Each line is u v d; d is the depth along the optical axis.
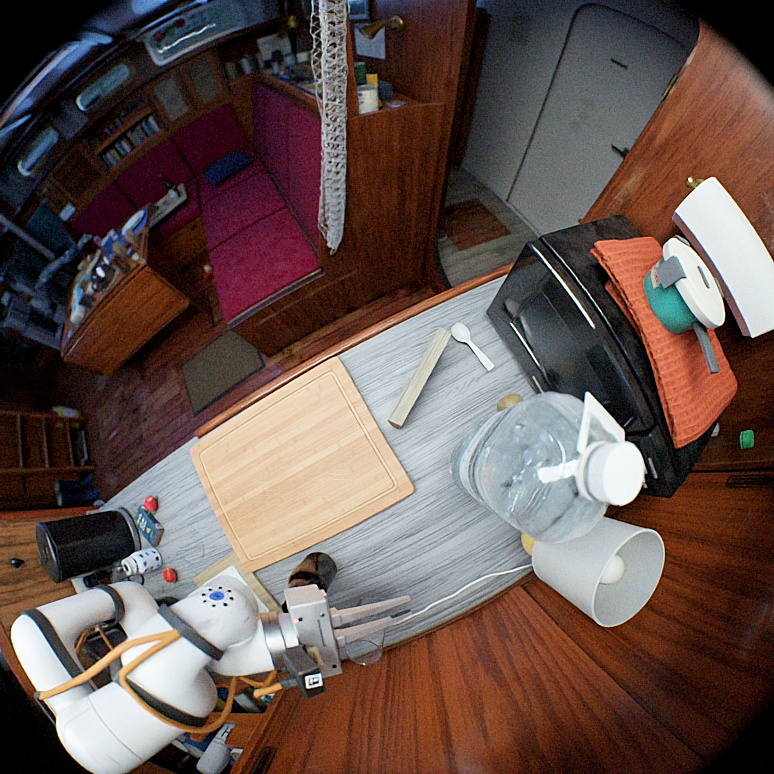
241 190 1.252
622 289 0.266
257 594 0.435
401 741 0.165
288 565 0.460
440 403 0.521
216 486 0.470
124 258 0.813
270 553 0.445
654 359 0.248
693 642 0.090
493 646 0.304
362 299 1.470
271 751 0.145
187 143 1.054
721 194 0.112
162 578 0.438
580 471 0.190
